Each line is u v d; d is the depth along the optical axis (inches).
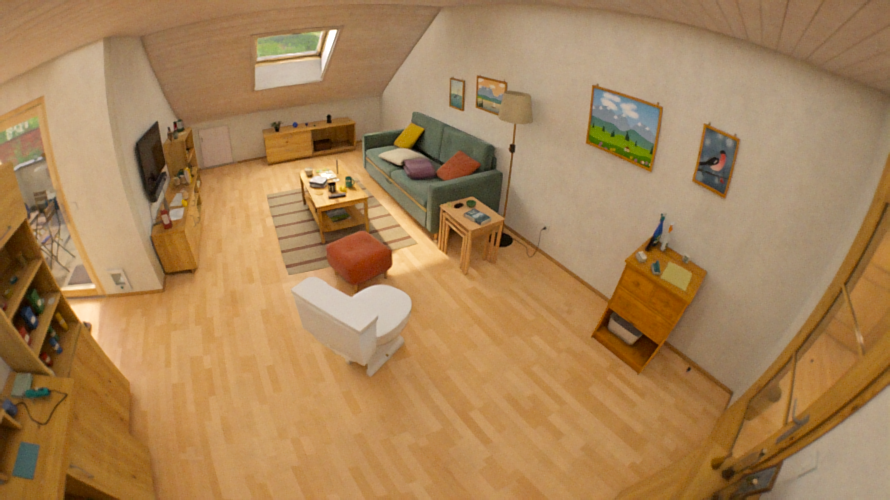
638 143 80.89
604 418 53.47
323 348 86.80
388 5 148.67
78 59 58.84
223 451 46.49
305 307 67.12
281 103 216.79
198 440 46.91
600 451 43.87
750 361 34.67
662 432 40.27
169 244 102.68
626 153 85.73
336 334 63.84
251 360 78.46
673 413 44.12
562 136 110.45
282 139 213.22
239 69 160.79
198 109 182.46
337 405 68.04
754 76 38.77
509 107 113.82
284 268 121.10
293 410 64.59
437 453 54.29
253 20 128.00
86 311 72.86
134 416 44.44
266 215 157.33
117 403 40.08
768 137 37.70
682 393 48.80
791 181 31.11
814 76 20.24
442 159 170.35
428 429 61.49
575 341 83.07
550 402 64.11
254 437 53.63
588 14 86.98
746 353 37.16
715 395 40.67
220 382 68.00
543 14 104.60
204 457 42.52
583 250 107.25
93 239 77.79
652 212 78.83
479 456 52.13
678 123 66.57
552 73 108.55
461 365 81.15
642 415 48.98
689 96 61.18
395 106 230.92
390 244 137.68
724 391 39.69
